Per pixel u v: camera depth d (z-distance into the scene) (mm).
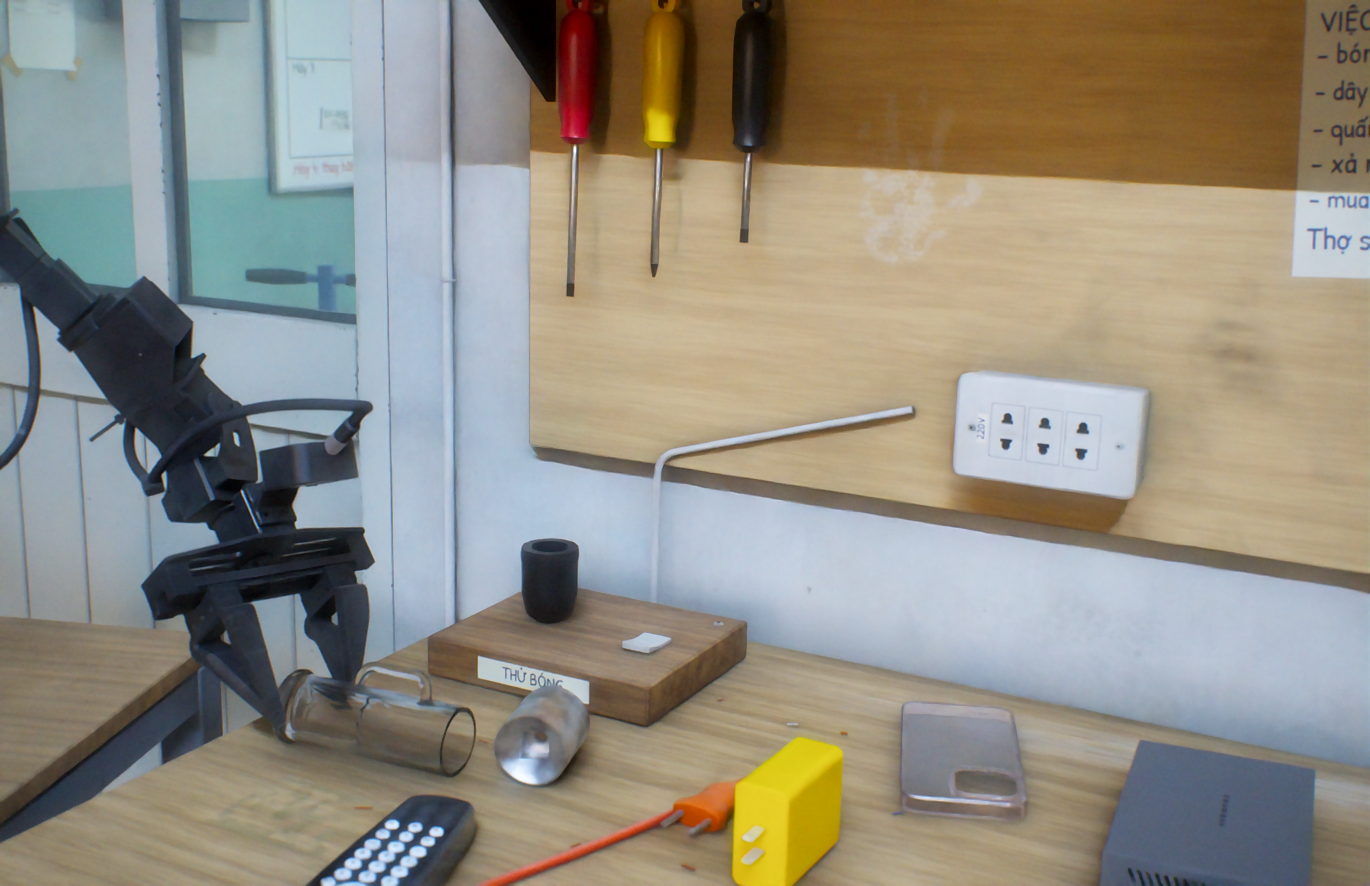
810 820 848
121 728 1073
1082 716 1081
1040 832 913
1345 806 955
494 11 1108
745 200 1093
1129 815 873
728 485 1202
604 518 1261
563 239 1209
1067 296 1033
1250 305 980
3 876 837
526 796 943
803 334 1128
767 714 1072
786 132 1106
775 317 1136
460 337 1294
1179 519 1026
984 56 1030
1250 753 1027
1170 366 1010
